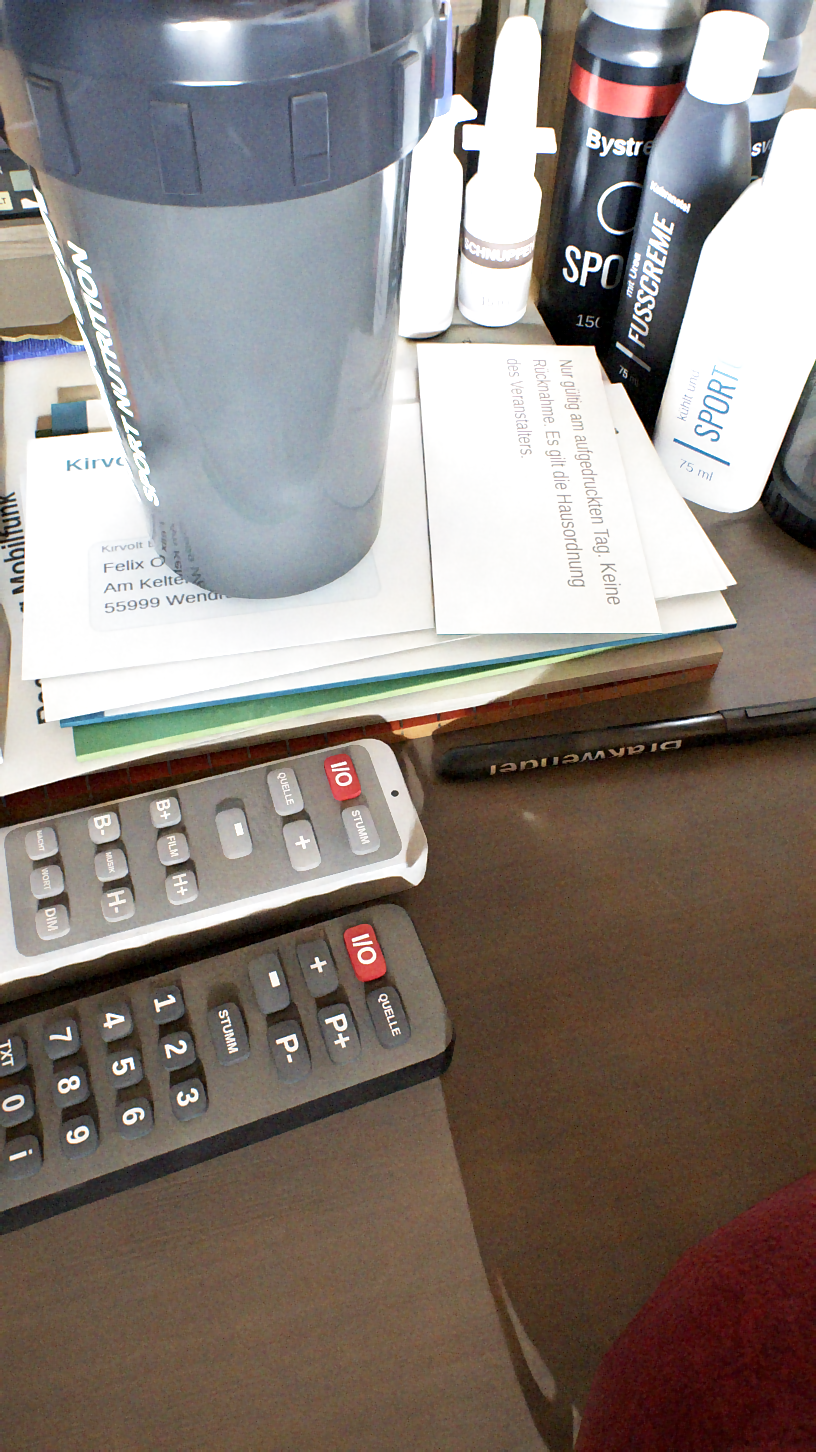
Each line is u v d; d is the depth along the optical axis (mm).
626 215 399
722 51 319
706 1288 176
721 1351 166
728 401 358
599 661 330
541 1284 239
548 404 387
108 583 329
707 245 332
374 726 322
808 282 318
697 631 331
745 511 396
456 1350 231
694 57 327
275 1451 219
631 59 356
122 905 267
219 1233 243
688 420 373
